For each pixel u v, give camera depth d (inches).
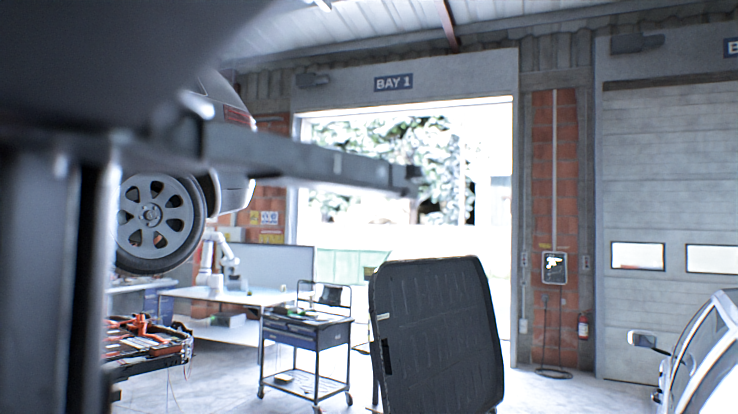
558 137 232.91
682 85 210.86
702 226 201.27
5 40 8.87
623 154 216.63
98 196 27.36
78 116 17.15
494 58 235.96
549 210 232.01
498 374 168.77
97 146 19.72
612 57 214.76
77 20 7.90
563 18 220.46
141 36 8.49
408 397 119.98
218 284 230.60
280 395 176.55
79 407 26.57
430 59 249.28
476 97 239.06
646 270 206.72
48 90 12.16
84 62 9.96
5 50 9.39
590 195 224.54
